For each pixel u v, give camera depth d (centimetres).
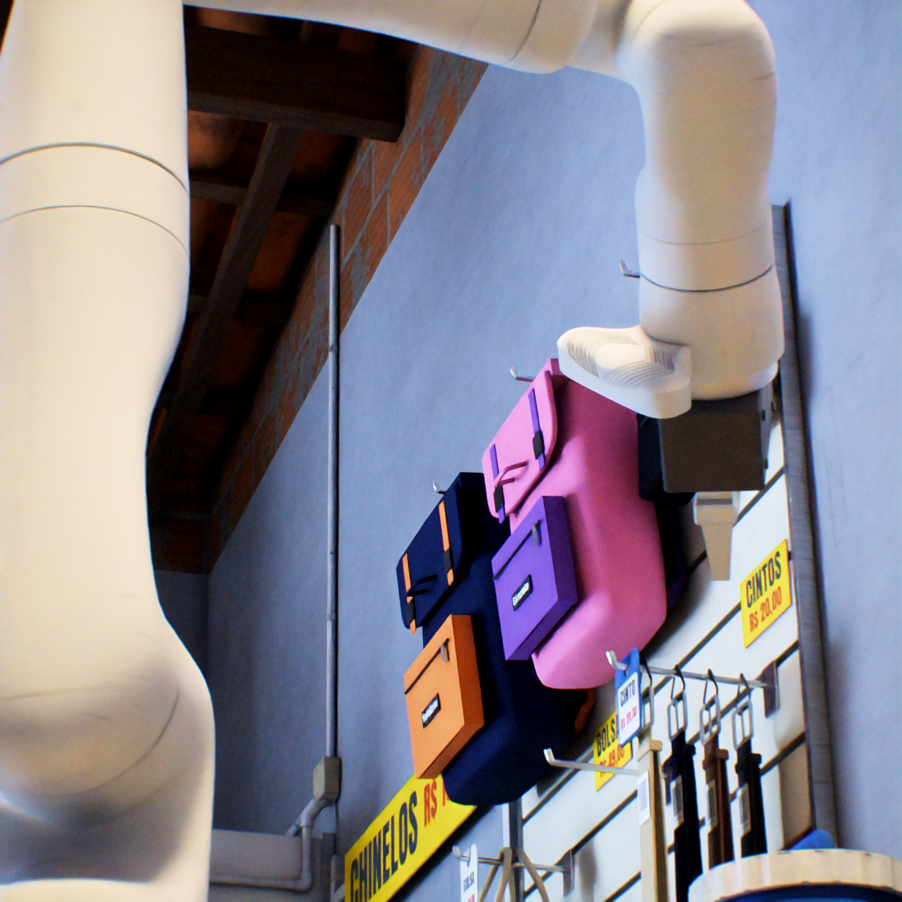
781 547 273.4
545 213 376.0
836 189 277.0
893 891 226.2
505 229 394.5
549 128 379.3
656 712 303.1
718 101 127.6
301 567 497.7
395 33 126.8
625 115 347.0
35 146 108.5
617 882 308.2
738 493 147.5
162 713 98.9
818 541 270.2
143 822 102.0
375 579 442.9
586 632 296.6
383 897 401.6
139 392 104.0
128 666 97.4
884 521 255.7
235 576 556.9
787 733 266.6
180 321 108.8
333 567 469.3
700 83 126.8
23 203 107.4
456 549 327.8
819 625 266.7
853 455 264.6
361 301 477.9
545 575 297.4
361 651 446.0
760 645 276.3
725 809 262.9
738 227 132.8
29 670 97.1
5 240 107.1
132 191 108.1
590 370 136.2
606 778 315.4
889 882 225.4
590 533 296.4
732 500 138.7
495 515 318.7
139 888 96.3
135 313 105.6
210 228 521.3
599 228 351.6
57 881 95.2
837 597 264.0
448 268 422.9
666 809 296.1
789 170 290.1
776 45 298.4
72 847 101.8
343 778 447.0
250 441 559.5
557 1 125.8
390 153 470.8
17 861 102.0
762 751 272.2
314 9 125.6
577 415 302.5
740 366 136.1
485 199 407.1
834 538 266.5
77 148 108.2
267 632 519.5
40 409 102.8
